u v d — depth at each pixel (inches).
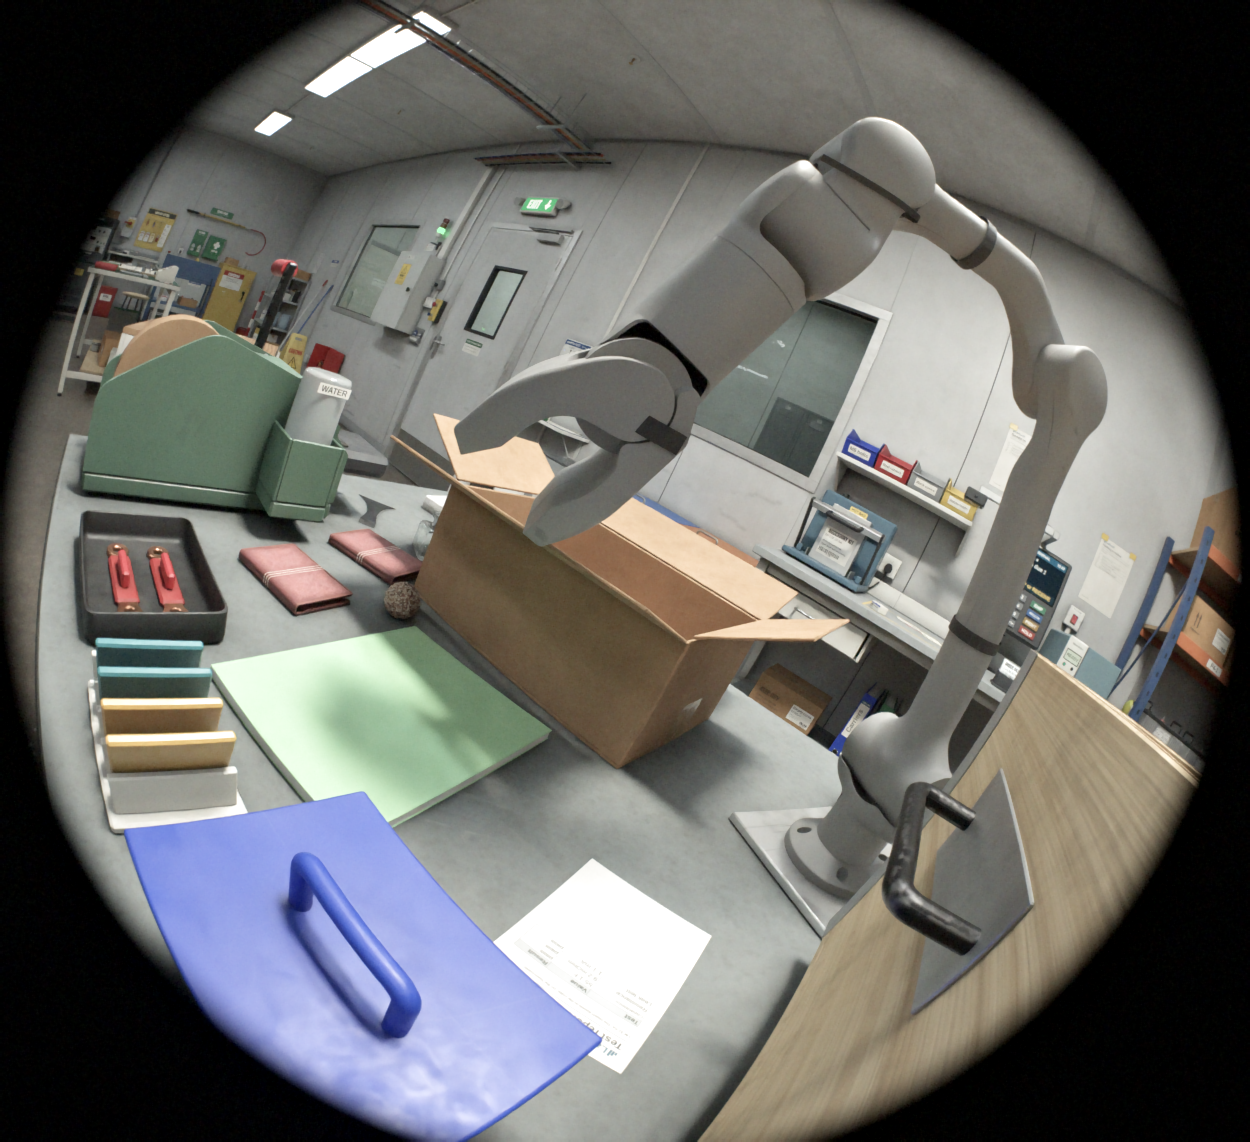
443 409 154.48
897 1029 3.92
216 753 8.14
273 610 16.87
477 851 12.07
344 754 12.35
